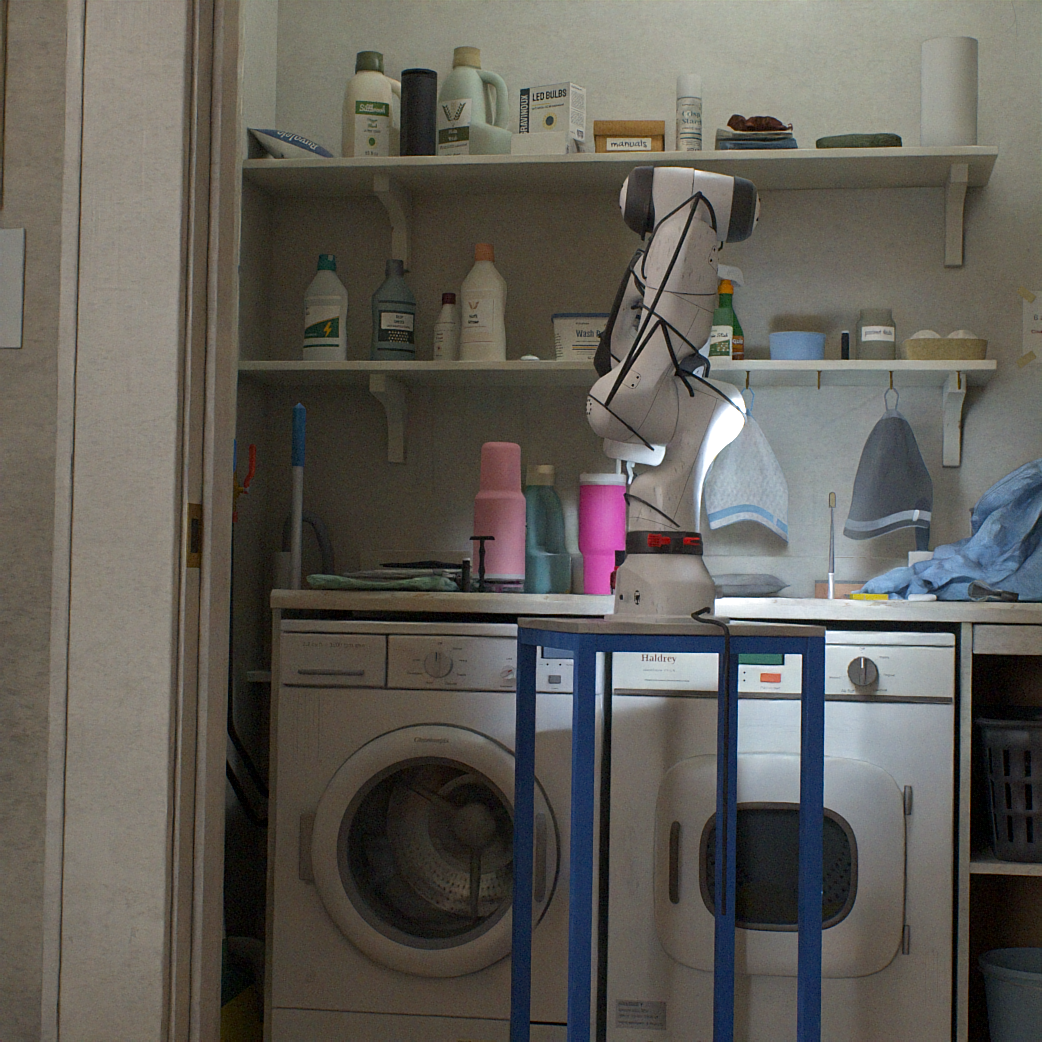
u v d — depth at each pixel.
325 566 4.228
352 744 3.566
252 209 4.206
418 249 4.301
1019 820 3.427
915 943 3.391
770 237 4.177
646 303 3.030
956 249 4.071
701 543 3.059
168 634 1.787
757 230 4.182
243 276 4.149
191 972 1.830
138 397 1.800
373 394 4.105
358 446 4.306
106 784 1.791
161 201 1.804
